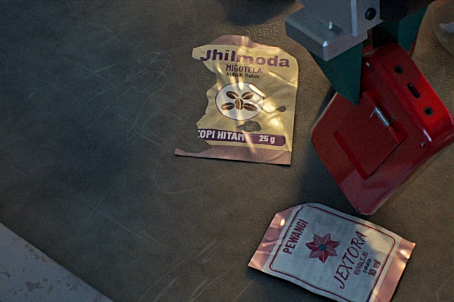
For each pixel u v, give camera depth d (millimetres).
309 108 659
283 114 655
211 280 580
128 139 642
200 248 593
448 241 597
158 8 714
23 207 609
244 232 600
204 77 675
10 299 524
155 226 602
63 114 654
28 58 684
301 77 676
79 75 675
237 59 682
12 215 606
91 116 653
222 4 717
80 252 590
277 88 667
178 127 648
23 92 665
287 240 591
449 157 636
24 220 603
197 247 593
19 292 526
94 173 625
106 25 704
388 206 612
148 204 612
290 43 695
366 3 448
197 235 598
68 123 650
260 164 631
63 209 609
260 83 670
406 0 435
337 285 573
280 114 655
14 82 671
